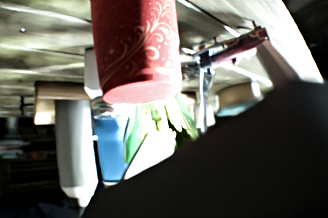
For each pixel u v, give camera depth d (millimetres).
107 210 53
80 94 354
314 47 2039
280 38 284
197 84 500
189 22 224
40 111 494
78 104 369
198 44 285
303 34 1690
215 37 263
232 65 393
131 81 94
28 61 240
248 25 241
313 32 1649
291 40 294
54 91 323
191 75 415
